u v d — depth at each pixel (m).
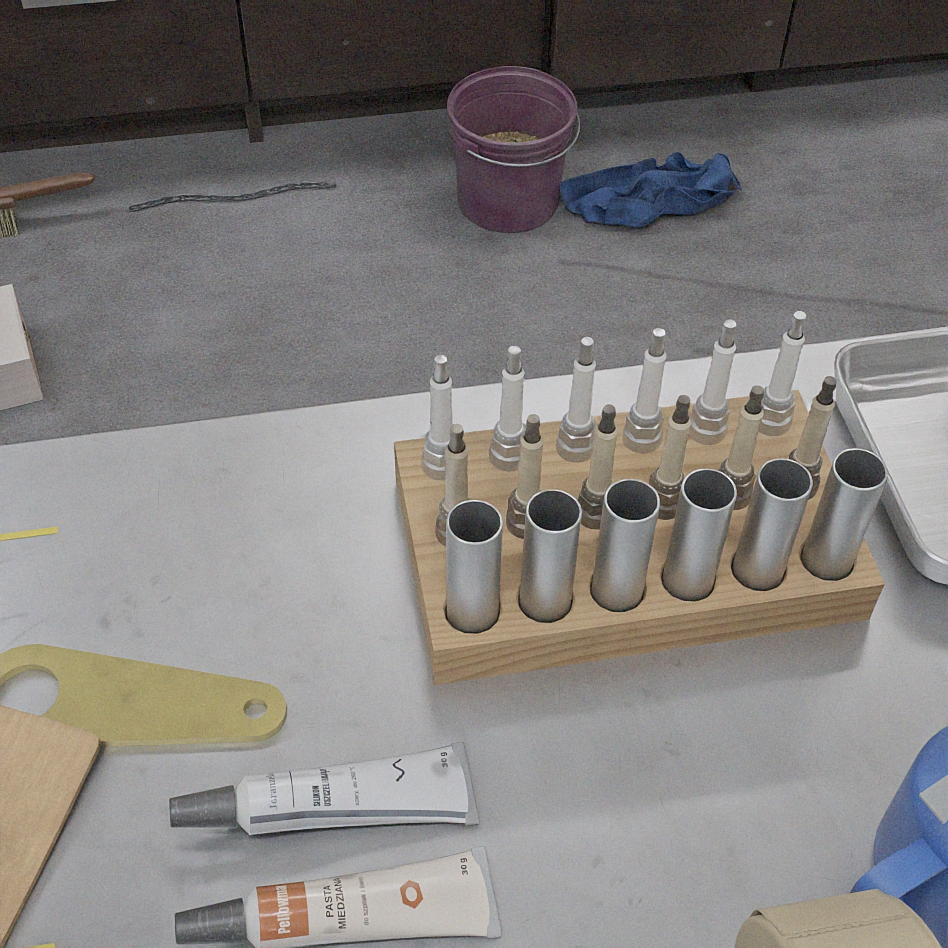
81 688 0.631
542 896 0.578
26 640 0.652
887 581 0.680
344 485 0.714
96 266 2.053
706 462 0.688
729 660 0.651
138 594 0.670
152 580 0.675
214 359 1.937
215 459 0.723
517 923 0.570
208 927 0.544
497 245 2.094
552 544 0.583
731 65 2.208
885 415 0.744
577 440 0.676
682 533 0.605
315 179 2.186
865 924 0.444
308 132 2.260
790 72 2.376
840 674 0.647
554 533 0.577
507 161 1.995
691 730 0.627
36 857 0.579
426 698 0.636
